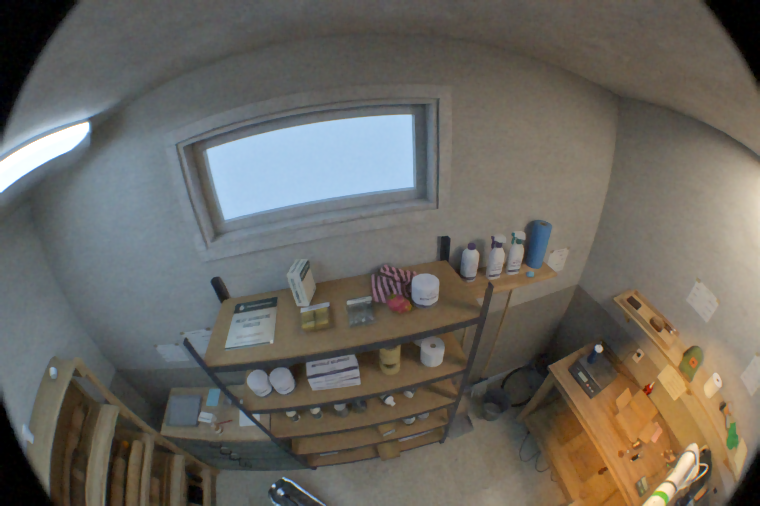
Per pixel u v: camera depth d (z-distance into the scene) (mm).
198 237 953
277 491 1275
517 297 1740
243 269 1116
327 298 1137
